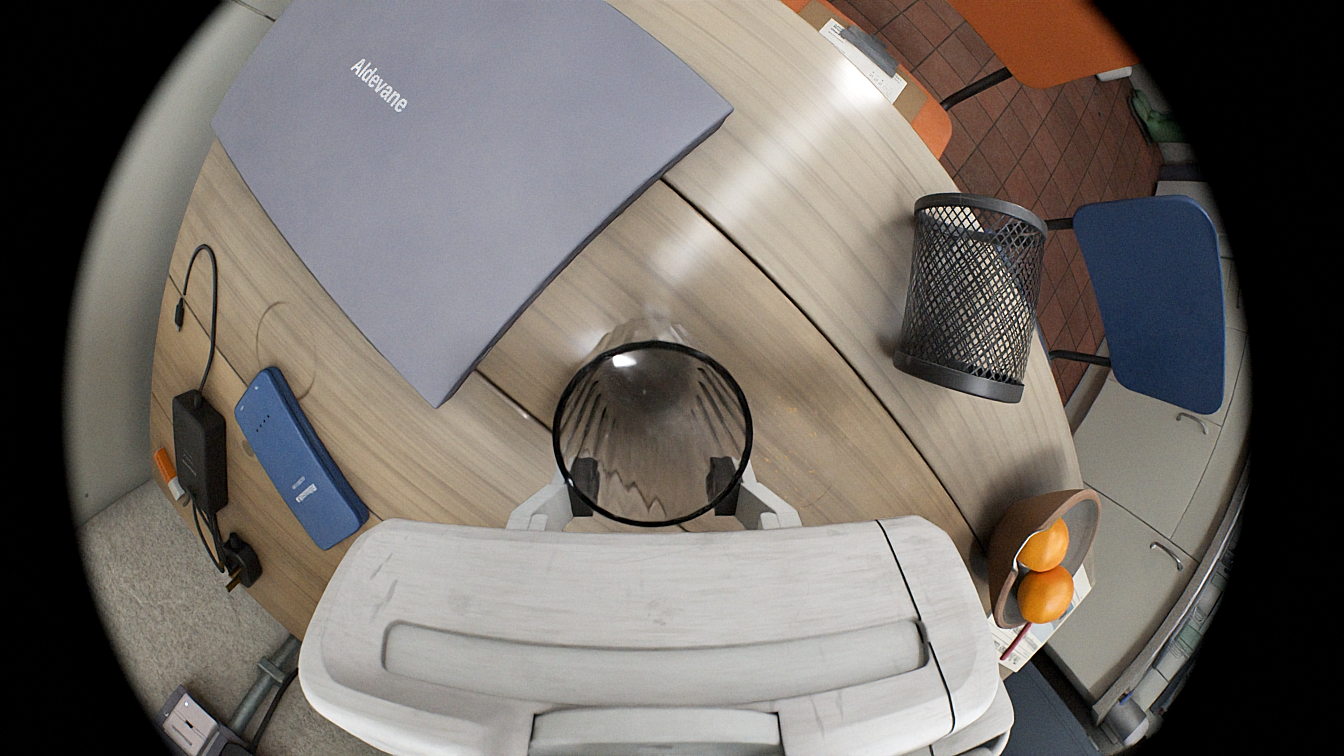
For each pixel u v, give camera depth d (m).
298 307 0.201
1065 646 0.611
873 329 0.223
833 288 0.215
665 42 0.167
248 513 0.250
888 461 0.252
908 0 0.647
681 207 0.199
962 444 0.252
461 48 0.143
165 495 0.243
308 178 0.156
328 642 0.069
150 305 0.178
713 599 0.097
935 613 0.085
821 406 0.237
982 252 0.193
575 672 0.081
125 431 0.187
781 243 0.207
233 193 0.165
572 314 0.215
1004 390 0.152
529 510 0.133
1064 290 0.945
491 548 0.109
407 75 0.144
